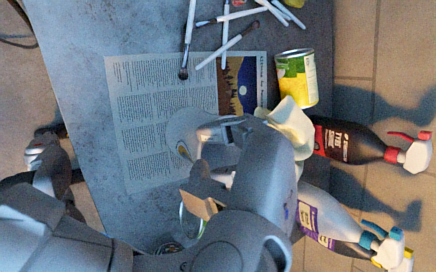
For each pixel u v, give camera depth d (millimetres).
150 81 346
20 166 990
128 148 351
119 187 357
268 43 447
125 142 347
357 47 522
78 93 298
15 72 908
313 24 503
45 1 256
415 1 409
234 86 428
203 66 386
